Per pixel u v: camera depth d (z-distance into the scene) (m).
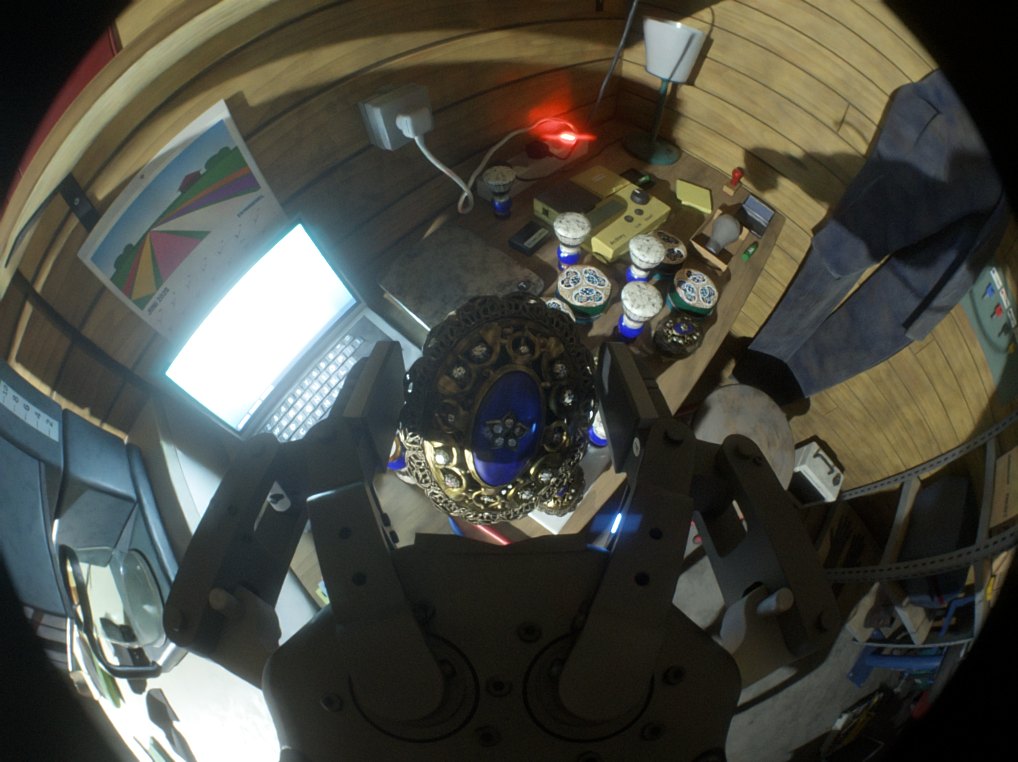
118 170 0.137
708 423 0.699
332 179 0.405
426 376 0.105
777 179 0.559
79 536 0.141
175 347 0.311
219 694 0.184
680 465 0.071
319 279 0.440
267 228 0.368
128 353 0.275
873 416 0.674
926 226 0.208
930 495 0.420
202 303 0.348
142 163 0.163
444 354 0.104
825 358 0.708
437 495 0.112
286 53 0.211
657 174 0.650
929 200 0.175
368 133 0.386
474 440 0.100
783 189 0.565
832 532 0.876
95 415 0.245
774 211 0.614
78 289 0.159
